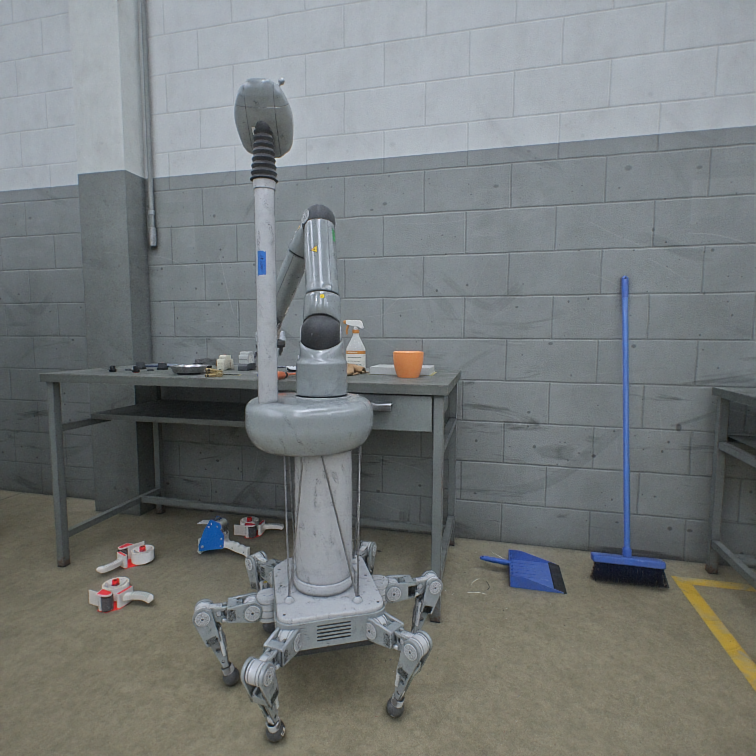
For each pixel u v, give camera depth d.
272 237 1.230
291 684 1.391
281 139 1.234
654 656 1.516
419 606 1.499
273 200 1.228
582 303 2.157
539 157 2.145
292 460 2.575
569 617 1.723
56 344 2.883
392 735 1.216
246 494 2.662
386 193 2.324
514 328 2.238
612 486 2.197
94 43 2.466
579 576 2.014
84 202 2.568
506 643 1.578
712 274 2.024
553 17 2.081
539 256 2.183
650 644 1.575
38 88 2.749
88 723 1.250
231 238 2.543
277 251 2.487
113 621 1.691
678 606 1.795
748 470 2.058
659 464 2.141
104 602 1.737
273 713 1.163
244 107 1.181
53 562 2.123
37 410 2.964
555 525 2.274
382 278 2.367
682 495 2.130
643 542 2.187
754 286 1.992
